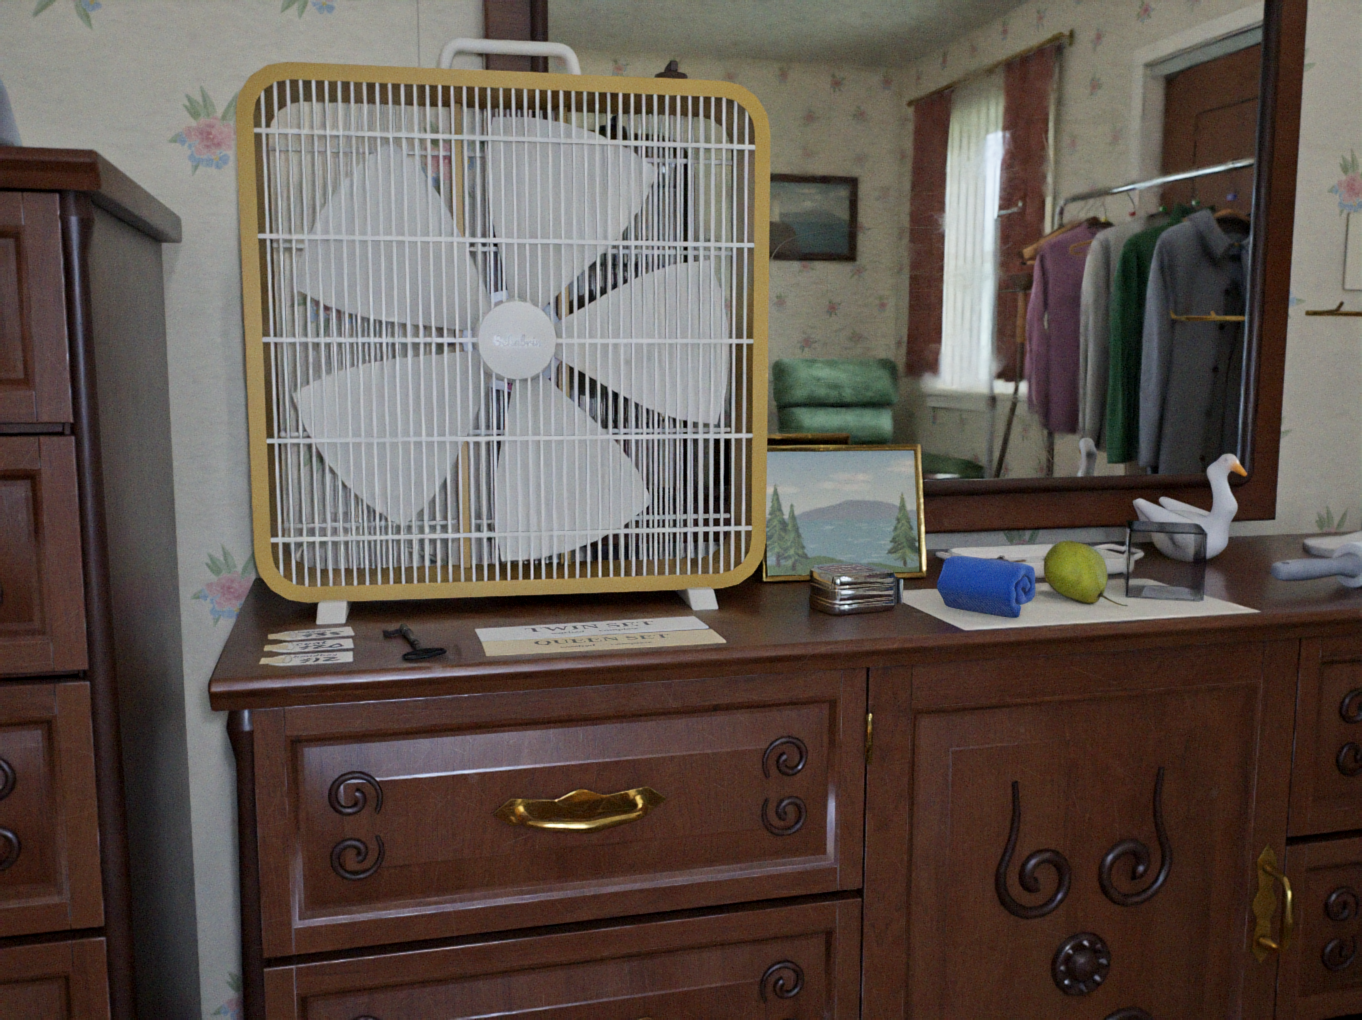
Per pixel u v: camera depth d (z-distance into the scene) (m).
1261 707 1.296
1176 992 1.315
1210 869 1.307
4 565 0.970
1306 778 1.323
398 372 1.232
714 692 1.134
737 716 1.151
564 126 1.274
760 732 1.156
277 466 1.221
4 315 0.950
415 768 1.074
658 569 1.346
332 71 1.183
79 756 0.998
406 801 1.074
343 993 1.087
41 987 1.020
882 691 1.178
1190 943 1.312
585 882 1.132
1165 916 1.299
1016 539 1.736
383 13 1.434
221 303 1.428
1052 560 1.322
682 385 1.317
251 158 1.180
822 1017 1.215
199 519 1.451
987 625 1.205
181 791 1.397
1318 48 1.763
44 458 0.964
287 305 1.447
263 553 1.228
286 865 1.052
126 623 1.104
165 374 1.378
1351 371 1.847
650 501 1.358
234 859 1.511
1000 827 1.233
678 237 1.268
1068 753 1.243
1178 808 1.286
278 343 1.449
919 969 1.236
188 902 1.422
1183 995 1.318
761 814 1.163
